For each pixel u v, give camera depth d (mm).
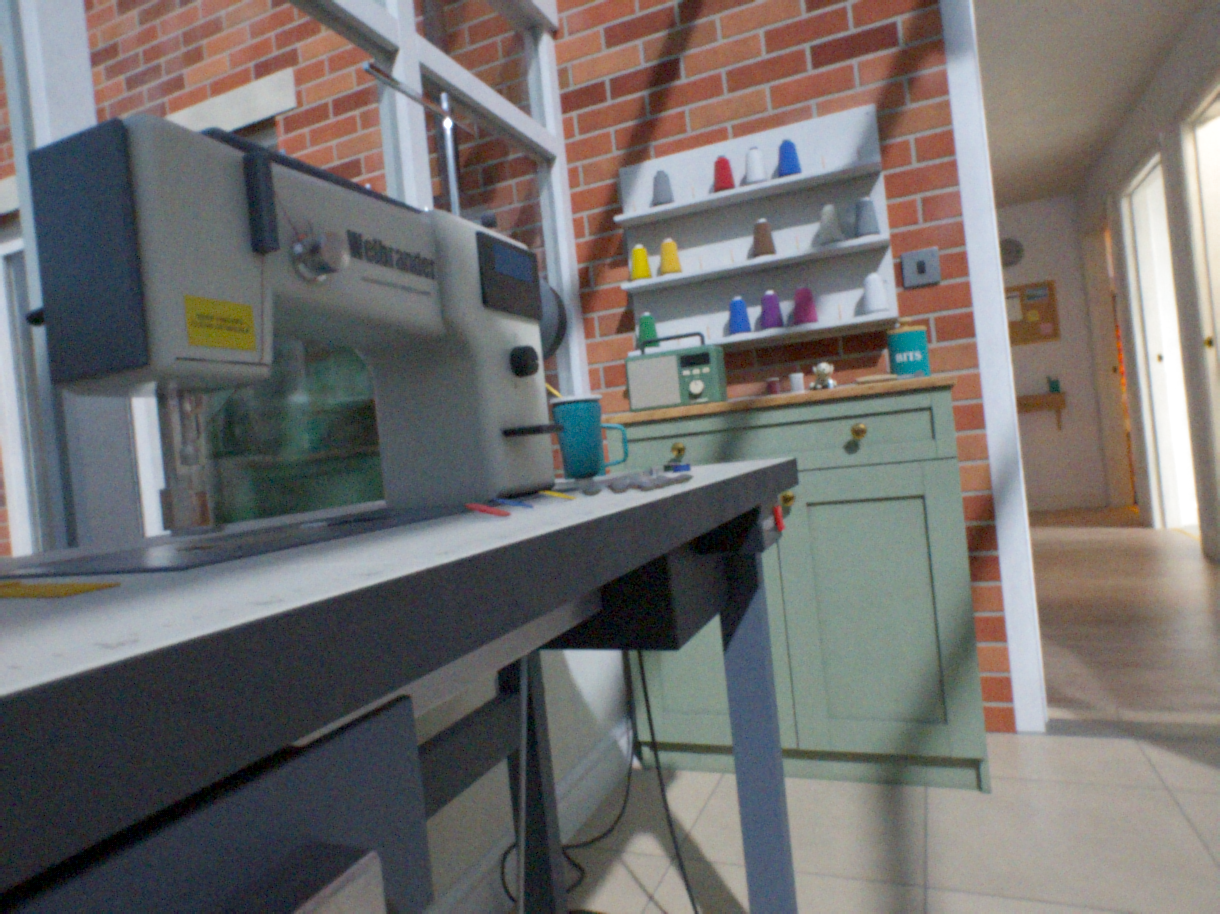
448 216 688
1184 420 4507
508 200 2343
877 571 1642
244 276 490
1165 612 2755
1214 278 3380
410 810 277
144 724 184
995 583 1860
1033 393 5793
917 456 1594
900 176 1907
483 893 1282
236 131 2791
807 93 1986
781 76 2010
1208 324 3405
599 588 827
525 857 1201
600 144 2217
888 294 1920
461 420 725
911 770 1652
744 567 1046
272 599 248
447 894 1209
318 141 2624
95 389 460
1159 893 1216
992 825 1460
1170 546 3922
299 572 315
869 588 1649
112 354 436
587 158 2235
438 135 2332
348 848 226
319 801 238
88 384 457
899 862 1370
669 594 836
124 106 3000
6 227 3427
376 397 766
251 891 208
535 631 691
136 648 189
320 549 411
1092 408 5646
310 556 378
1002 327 1846
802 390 1732
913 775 1651
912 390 1593
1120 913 1177
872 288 1872
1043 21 3061
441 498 738
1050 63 3443
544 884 1190
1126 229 4485
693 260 2113
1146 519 4605
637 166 2166
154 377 438
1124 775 1601
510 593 346
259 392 2003
